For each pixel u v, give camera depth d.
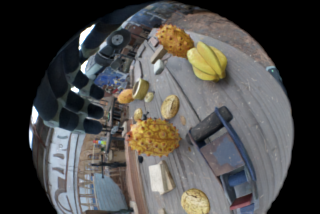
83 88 0.058
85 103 0.062
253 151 0.111
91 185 4.955
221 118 0.099
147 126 0.174
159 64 0.346
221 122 0.103
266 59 0.344
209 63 0.131
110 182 2.174
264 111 0.098
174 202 0.226
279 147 0.070
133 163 0.412
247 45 0.505
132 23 2.457
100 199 1.459
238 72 0.133
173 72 0.304
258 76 0.098
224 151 0.103
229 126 0.100
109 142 1.888
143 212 0.309
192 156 0.210
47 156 3.452
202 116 0.201
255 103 0.112
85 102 0.062
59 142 4.747
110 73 4.660
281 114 0.068
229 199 0.100
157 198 0.287
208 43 0.186
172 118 0.281
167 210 0.244
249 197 0.076
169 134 0.189
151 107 0.394
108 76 4.796
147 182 0.349
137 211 0.299
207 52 0.121
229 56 0.143
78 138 5.966
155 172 0.263
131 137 0.166
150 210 0.310
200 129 0.122
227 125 0.096
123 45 0.181
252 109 0.117
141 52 0.705
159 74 0.382
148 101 0.400
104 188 1.835
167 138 0.185
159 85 0.367
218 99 0.172
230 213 0.111
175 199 0.226
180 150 0.241
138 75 0.575
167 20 2.422
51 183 2.880
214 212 0.137
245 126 0.127
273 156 0.078
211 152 0.114
